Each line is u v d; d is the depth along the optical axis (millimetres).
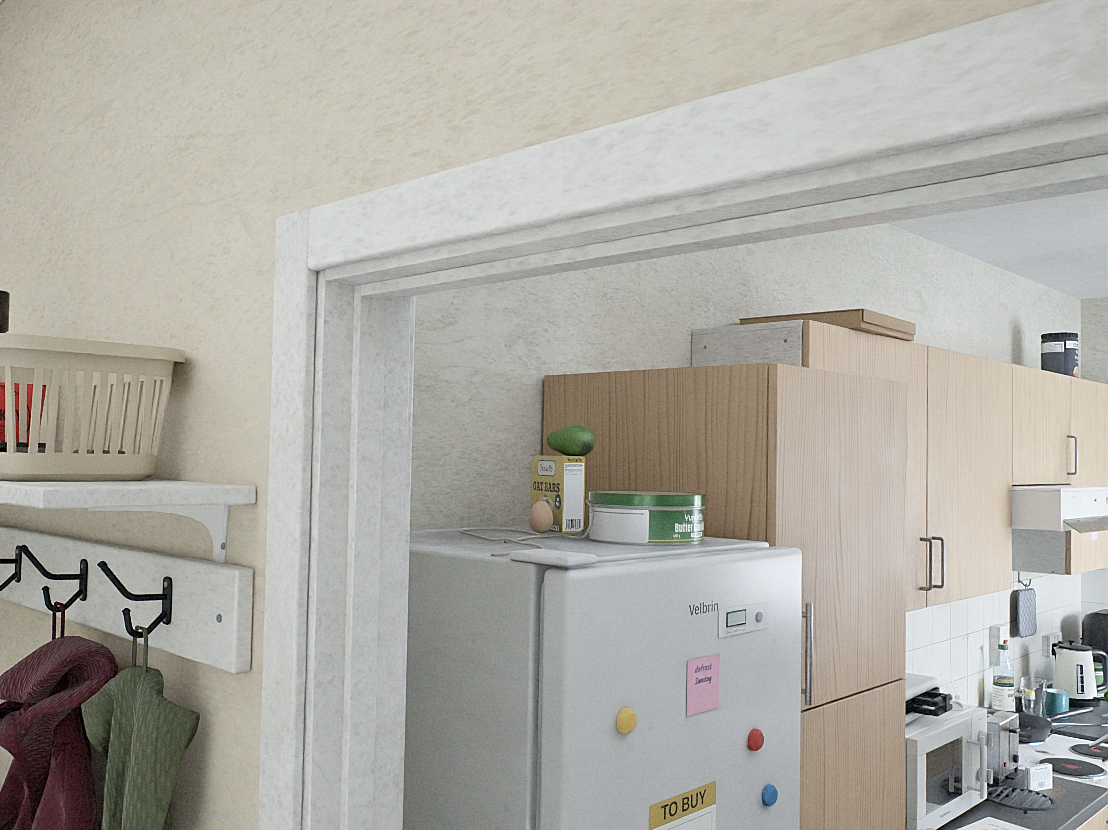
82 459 1003
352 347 942
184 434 1097
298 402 917
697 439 1812
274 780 919
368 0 891
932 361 2719
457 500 1924
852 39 566
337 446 929
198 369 1081
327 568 920
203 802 1035
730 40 623
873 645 1943
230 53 1060
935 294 3508
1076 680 3885
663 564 1354
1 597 1410
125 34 1247
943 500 2759
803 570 1758
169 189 1146
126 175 1228
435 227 791
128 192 1222
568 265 768
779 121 580
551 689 1232
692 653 1394
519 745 1266
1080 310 4661
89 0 1330
